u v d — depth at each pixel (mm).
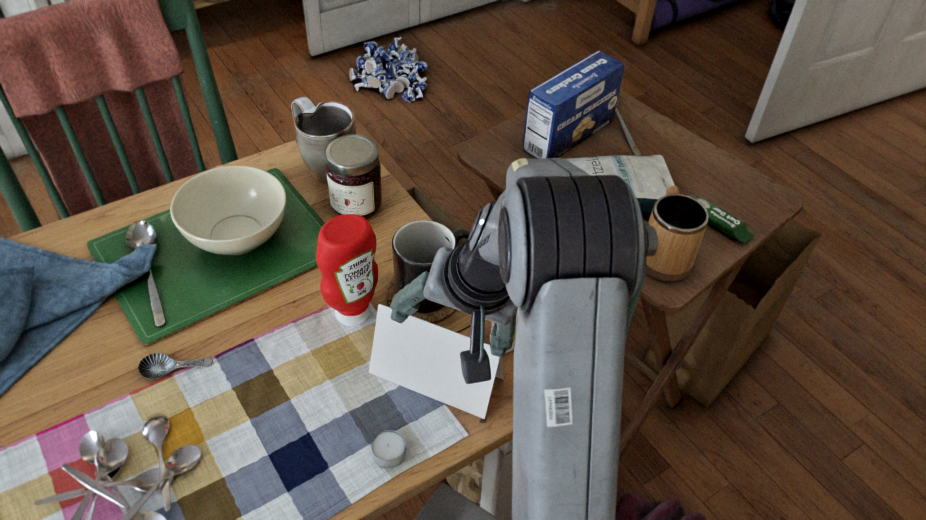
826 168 2433
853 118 2619
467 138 2469
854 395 1854
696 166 1375
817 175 2408
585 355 376
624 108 1486
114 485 825
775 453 1739
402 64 2740
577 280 364
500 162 1363
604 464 395
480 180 2333
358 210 1114
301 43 2807
